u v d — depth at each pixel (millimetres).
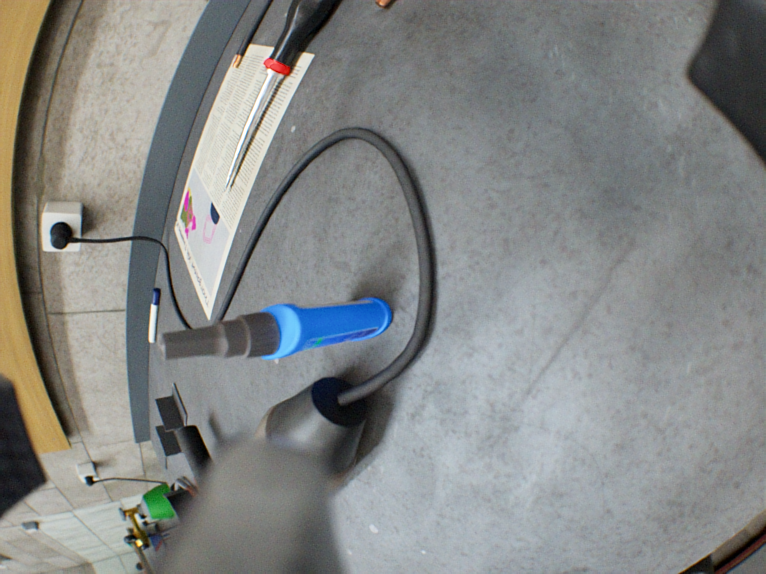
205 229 327
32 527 467
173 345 87
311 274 204
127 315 508
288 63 213
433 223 148
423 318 143
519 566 114
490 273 131
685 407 78
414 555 156
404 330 159
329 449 136
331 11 194
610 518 91
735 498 53
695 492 67
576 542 98
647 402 88
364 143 174
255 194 251
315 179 201
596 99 96
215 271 306
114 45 231
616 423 96
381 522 172
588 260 105
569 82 102
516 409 123
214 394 328
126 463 783
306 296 208
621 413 95
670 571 63
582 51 95
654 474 82
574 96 102
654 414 86
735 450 59
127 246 444
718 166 67
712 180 70
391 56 159
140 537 633
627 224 94
